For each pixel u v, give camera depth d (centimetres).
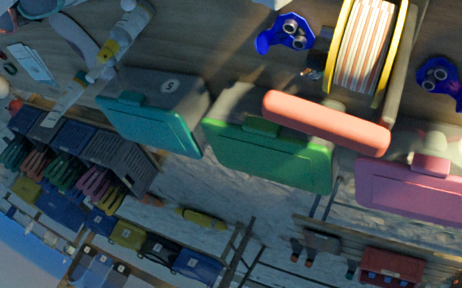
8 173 489.2
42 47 82.5
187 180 337.2
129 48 67.2
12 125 277.2
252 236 389.6
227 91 65.0
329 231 172.0
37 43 82.0
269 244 388.1
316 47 47.9
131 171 237.6
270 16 47.1
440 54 39.0
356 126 28.2
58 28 69.9
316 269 393.4
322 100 55.8
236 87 62.9
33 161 257.6
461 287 141.2
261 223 344.4
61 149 243.2
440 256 144.6
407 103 47.9
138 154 240.2
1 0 39.6
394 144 50.6
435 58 39.2
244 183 287.0
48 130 259.5
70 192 257.0
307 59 38.6
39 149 260.2
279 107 29.8
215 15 51.2
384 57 30.1
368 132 27.9
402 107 49.0
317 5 42.3
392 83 29.3
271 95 30.3
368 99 51.0
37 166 253.1
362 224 256.2
